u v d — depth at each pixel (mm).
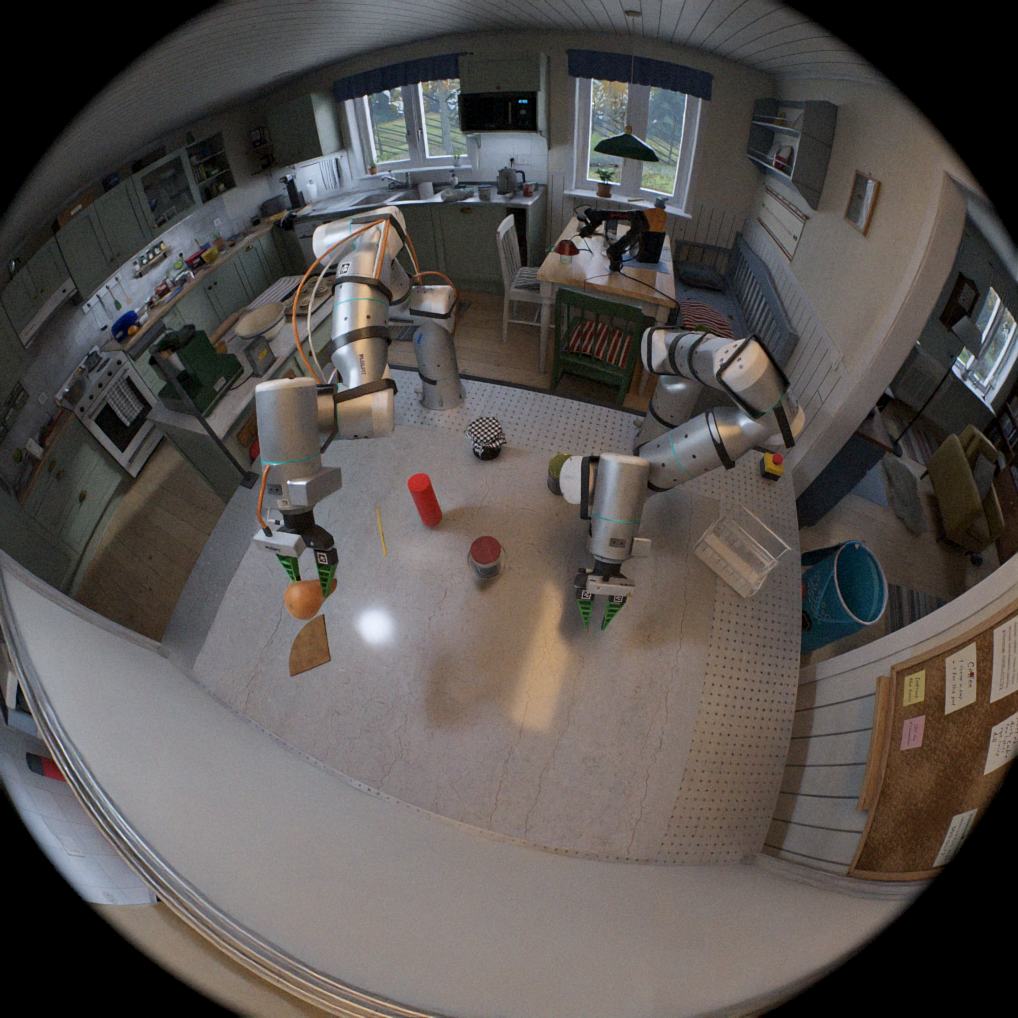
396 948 186
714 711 775
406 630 922
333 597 967
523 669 866
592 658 872
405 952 183
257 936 105
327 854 350
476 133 2021
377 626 927
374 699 830
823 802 558
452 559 1018
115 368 1735
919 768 292
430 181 2669
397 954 175
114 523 2019
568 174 2350
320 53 1072
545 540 1038
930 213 305
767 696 772
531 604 949
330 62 1412
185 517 2023
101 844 292
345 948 158
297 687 837
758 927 205
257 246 2656
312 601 581
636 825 644
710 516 1054
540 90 1570
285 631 915
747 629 875
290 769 631
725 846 573
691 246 2483
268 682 838
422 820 656
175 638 885
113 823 113
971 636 298
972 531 1293
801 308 1375
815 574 1315
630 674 844
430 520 1007
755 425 563
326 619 935
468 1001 115
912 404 2315
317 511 1107
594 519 734
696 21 491
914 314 599
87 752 190
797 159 890
